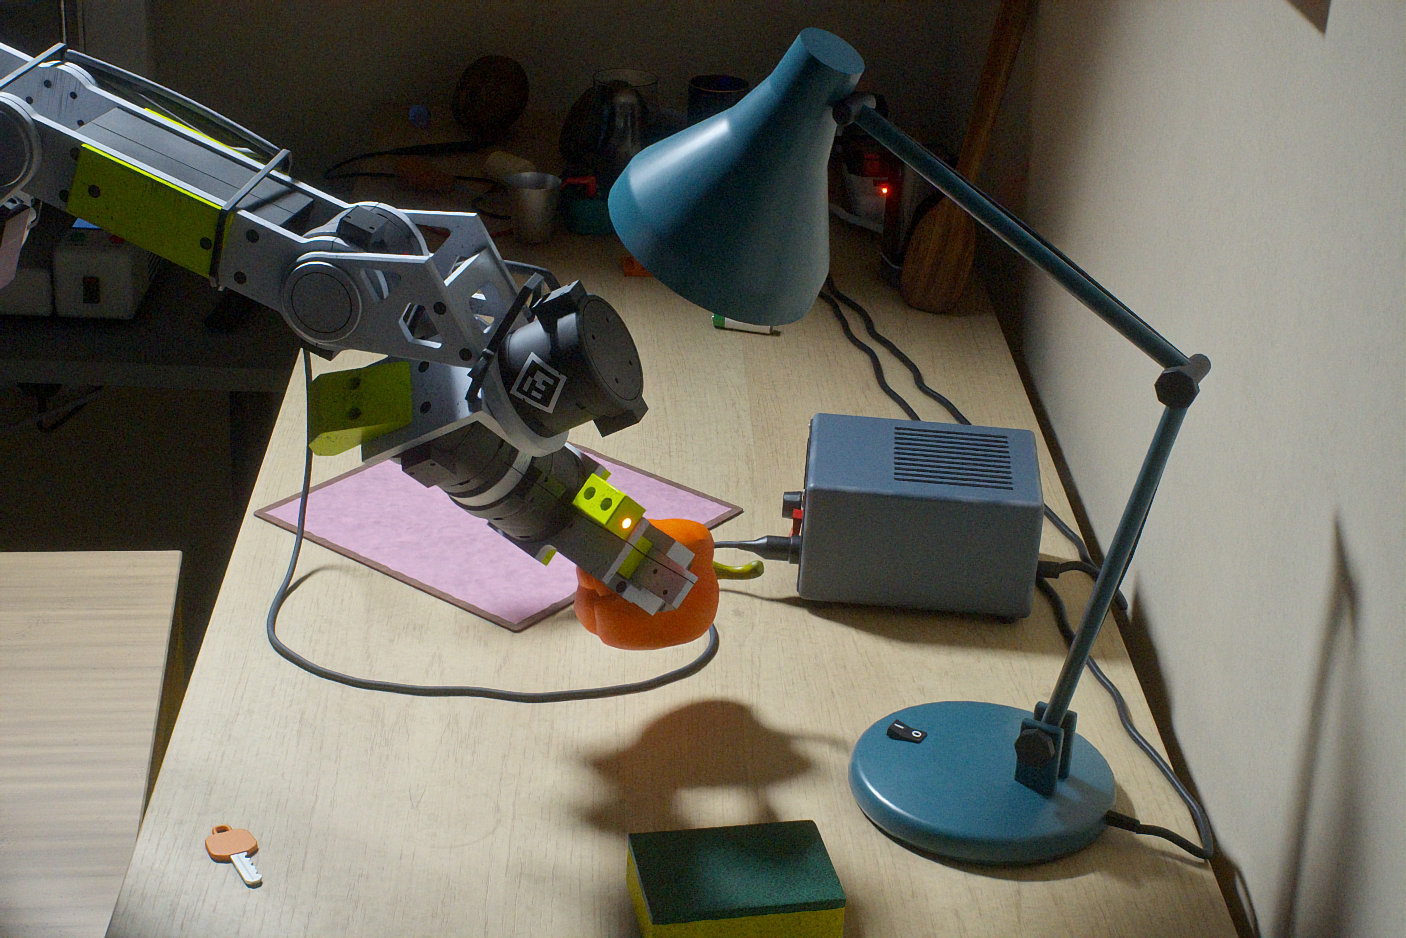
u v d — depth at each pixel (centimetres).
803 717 139.4
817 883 118.5
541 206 209.2
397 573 152.6
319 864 123.1
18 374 212.5
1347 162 117.3
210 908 119.1
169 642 152.7
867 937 120.0
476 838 126.1
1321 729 118.0
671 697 140.6
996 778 129.9
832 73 119.8
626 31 251.0
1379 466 110.9
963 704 138.0
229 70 251.5
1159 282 155.3
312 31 250.0
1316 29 123.3
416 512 160.8
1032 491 148.6
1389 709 108.3
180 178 116.9
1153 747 138.5
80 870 129.0
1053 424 188.7
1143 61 162.2
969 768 130.7
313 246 115.2
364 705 137.8
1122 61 168.8
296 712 136.7
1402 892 105.7
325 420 117.8
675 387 183.6
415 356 115.4
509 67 236.5
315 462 167.6
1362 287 114.3
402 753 133.3
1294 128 126.5
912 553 149.0
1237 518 134.6
